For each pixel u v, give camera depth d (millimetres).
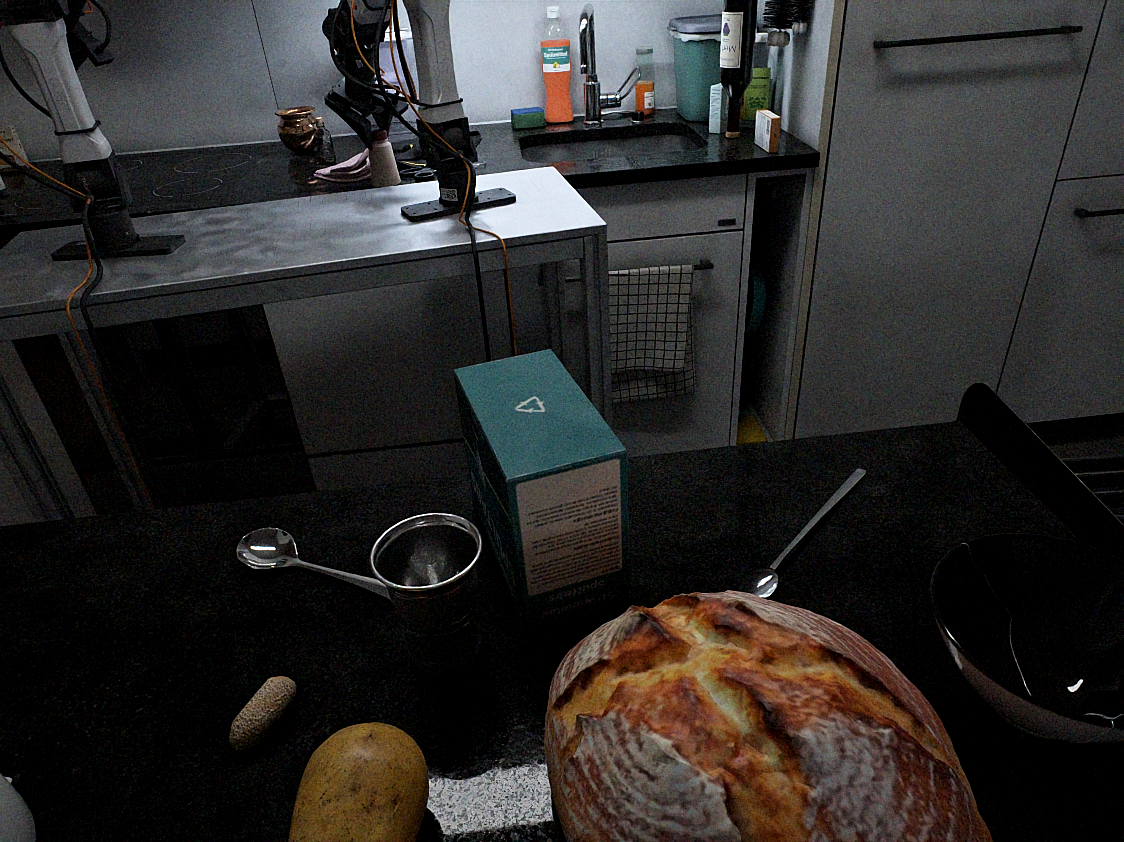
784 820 350
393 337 1801
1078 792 445
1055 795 445
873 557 616
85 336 1526
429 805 462
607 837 378
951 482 690
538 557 540
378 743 422
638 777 376
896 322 1921
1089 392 2101
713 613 423
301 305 1736
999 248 1842
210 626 596
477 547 506
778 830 349
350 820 389
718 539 645
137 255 1260
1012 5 1557
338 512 706
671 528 660
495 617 586
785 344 1940
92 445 1873
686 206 1708
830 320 1898
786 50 1782
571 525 535
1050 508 972
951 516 652
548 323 1749
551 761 435
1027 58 1615
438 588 486
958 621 506
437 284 1743
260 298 1193
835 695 383
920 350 1972
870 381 2007
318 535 680
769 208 1951
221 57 1964
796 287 1843
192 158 1968
